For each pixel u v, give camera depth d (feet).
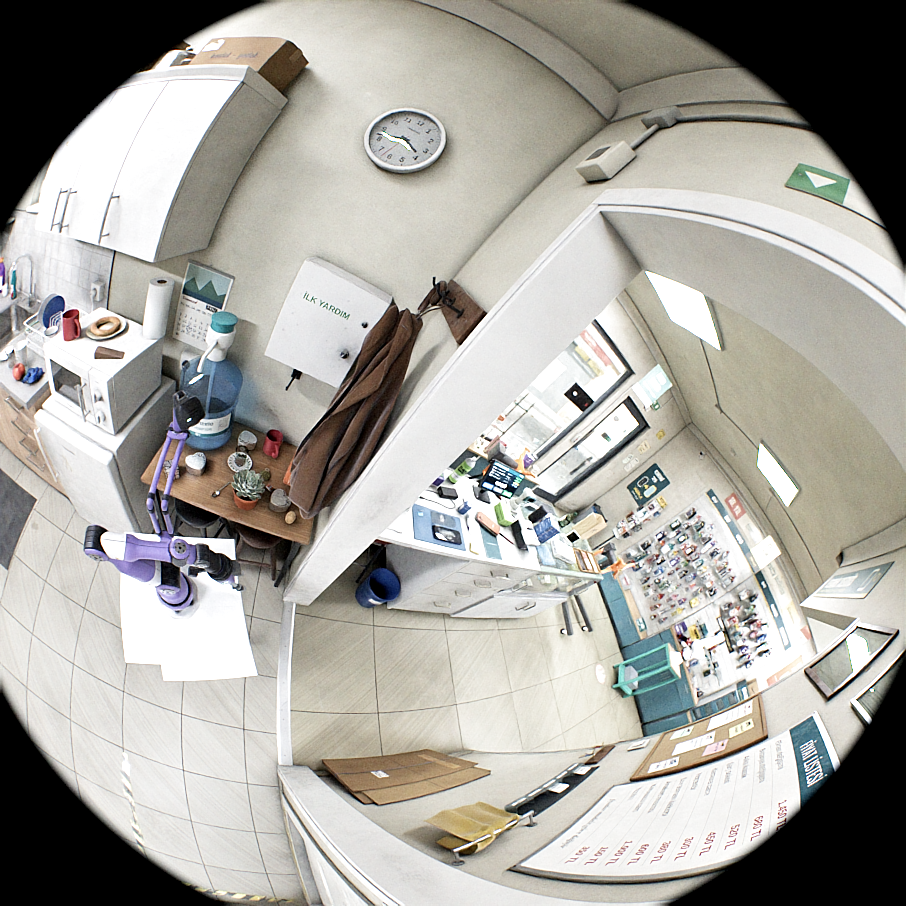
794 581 4.968
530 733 5.174
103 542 0.836
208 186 1.182
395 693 4.539
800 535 4.130
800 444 2.882
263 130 1.086
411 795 1.905
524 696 6.049
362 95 1.084
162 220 0.993
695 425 11.622
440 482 4.666
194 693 2.302
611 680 8.389
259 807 1.377
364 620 5.374
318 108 1.101
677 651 7.846
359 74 0.831
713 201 0.439
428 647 5.776
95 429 1.666
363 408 2.251
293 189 1.806
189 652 1.549
